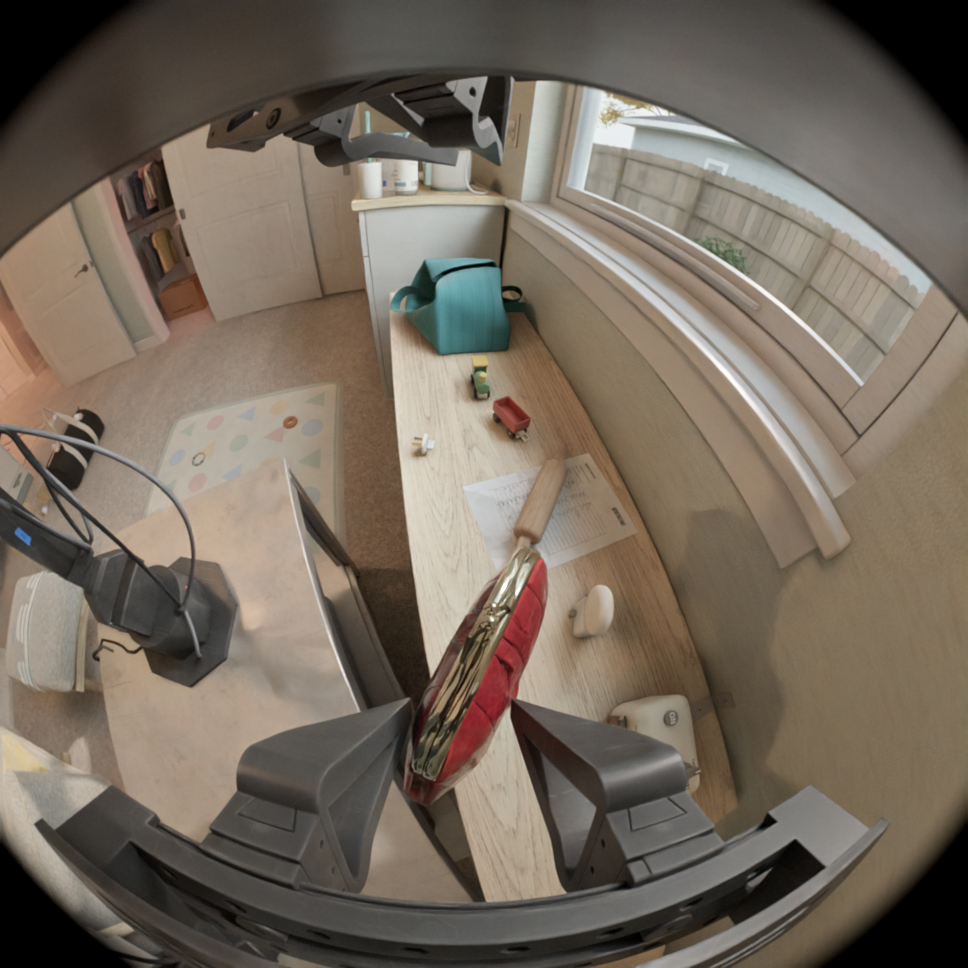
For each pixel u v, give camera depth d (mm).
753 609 305
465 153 717
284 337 1817
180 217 1222
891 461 140
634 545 481
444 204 783
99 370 1642
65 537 161
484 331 695
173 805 202
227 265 1655
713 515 372
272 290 1940
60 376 1453
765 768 232
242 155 1093
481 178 1007
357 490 1222
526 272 827
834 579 200
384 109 92
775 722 241
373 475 1265
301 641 390
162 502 1094
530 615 121
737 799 258
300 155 1261
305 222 1623
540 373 703
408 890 206
